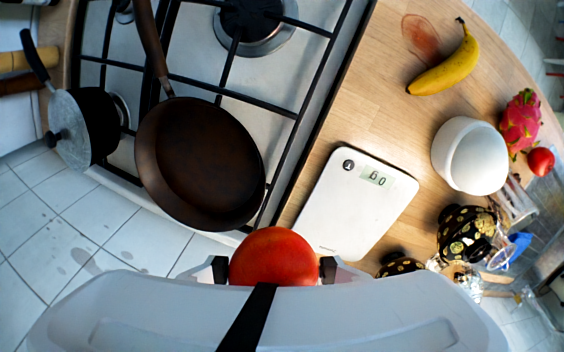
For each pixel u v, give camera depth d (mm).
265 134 336
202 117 284
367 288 83
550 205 274
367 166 279
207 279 114
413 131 262
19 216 191
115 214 341
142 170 306
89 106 229
